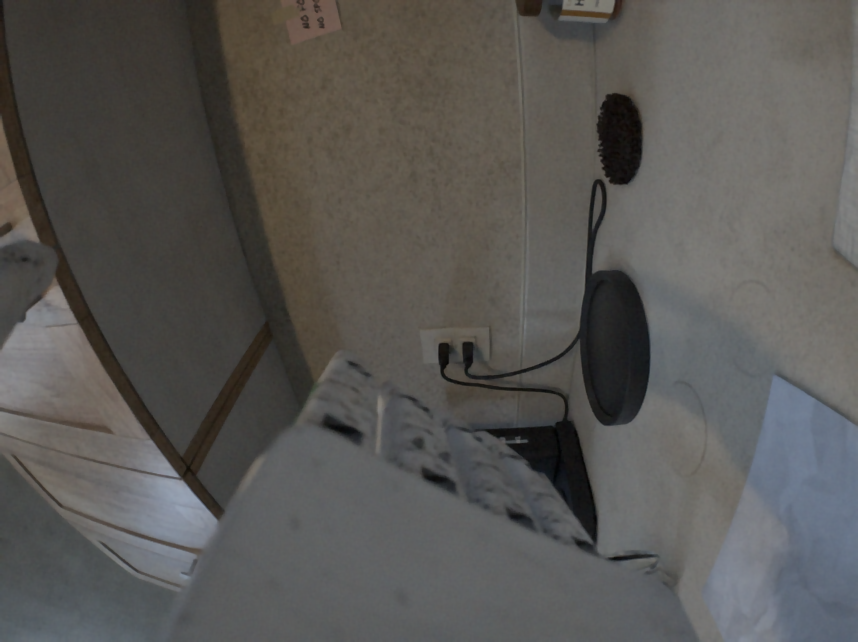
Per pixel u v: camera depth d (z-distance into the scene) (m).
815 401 0.129
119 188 0.320
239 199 0.535
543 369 0.653
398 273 0.590
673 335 0.294
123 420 0.349
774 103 0.135
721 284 0.219
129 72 0.303
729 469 0.204
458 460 0.097
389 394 0.119
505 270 0.575
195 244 0.460
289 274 0.603
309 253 0.581
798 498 0.132
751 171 0.170
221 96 0.447
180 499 0.437
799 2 0.087
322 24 0.393
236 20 0.386
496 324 0.630
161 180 0.386
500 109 0.447
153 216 0.377
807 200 0.129
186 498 0.432
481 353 0.658
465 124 0.461
